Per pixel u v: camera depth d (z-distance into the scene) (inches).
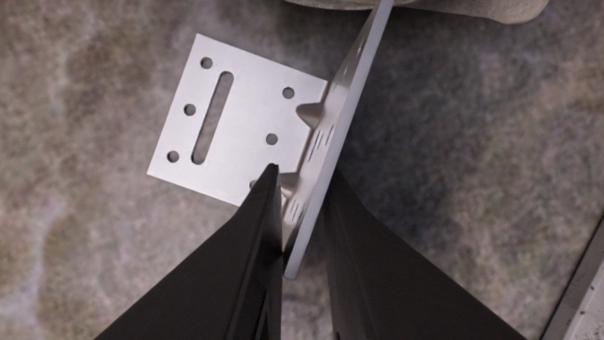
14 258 6.51
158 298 2.25
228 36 6.65
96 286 6.56
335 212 3.08
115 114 6.57
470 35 6.81
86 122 6.56
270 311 3.15
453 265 6.80
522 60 6.85
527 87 6.85
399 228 6.77
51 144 6.53
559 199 6.88
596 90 6.90
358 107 6.74
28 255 6.52
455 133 6.80
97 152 6.56
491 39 6.83
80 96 6.55
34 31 6.52
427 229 6.79
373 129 6.75
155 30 6.60
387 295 2.17
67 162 6.54
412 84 6.77
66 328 6.55
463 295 2.15
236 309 2.16
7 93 6.51
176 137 6.51
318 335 6.71
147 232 6.60
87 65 6.56
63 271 6.54
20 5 6.51
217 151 6.54
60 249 6.54
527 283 6.85
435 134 6.79
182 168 6.51
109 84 6.57
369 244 2.63
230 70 6.54
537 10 6.14
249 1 6.66
